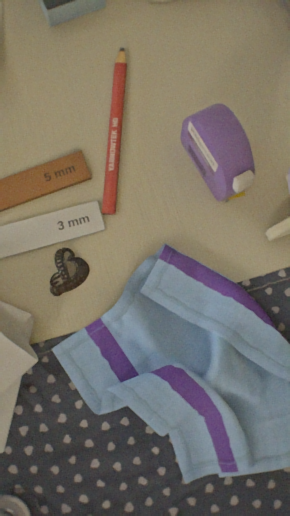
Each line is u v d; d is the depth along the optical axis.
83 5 0.455
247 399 0.379
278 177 0.432
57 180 0.424
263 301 0.406
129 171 0.432
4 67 0.455
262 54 0.461
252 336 0.387
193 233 0.420
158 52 0.460
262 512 0.368
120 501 0.369
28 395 0.387
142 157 0.435
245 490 0.372
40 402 0.386
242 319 0.386
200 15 0.470
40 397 0.387
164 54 0.459
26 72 0.453
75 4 0.449
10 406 0.383
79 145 0.437
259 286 0.409
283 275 0.412
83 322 0.402
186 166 0.433
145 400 0.354
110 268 0.412
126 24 0.467
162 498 0.370
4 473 0.373
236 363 0.379
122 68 0.447
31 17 0.468
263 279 0.411
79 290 0.407
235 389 0.368
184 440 0.378
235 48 0.462
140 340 0.385
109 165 0.425
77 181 0.424
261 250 0.417
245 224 0.422
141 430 0.381
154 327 0.385
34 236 0.414
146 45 0.461
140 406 0.353
